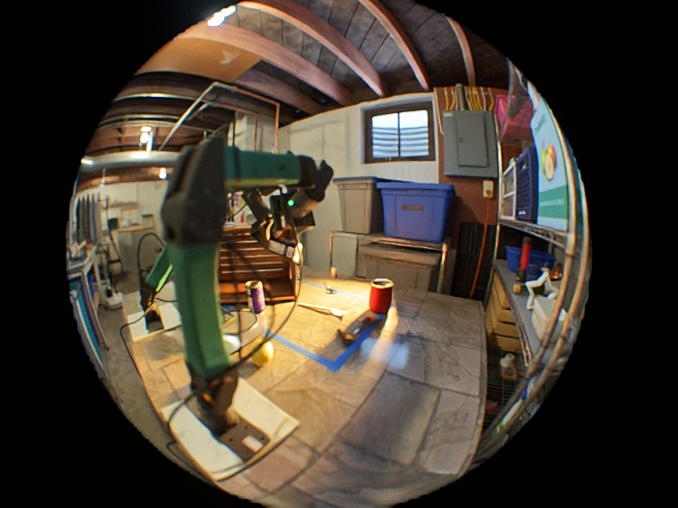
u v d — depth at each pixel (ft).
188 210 0.649
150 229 12.120
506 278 2.599
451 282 4.985
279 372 1.514
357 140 5.890
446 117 3.985
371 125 5.827
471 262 4.528
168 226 0.749
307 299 2.921
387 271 4.568
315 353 1.781
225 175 0.769
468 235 4.319
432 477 0.546
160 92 3.413
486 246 4.155
